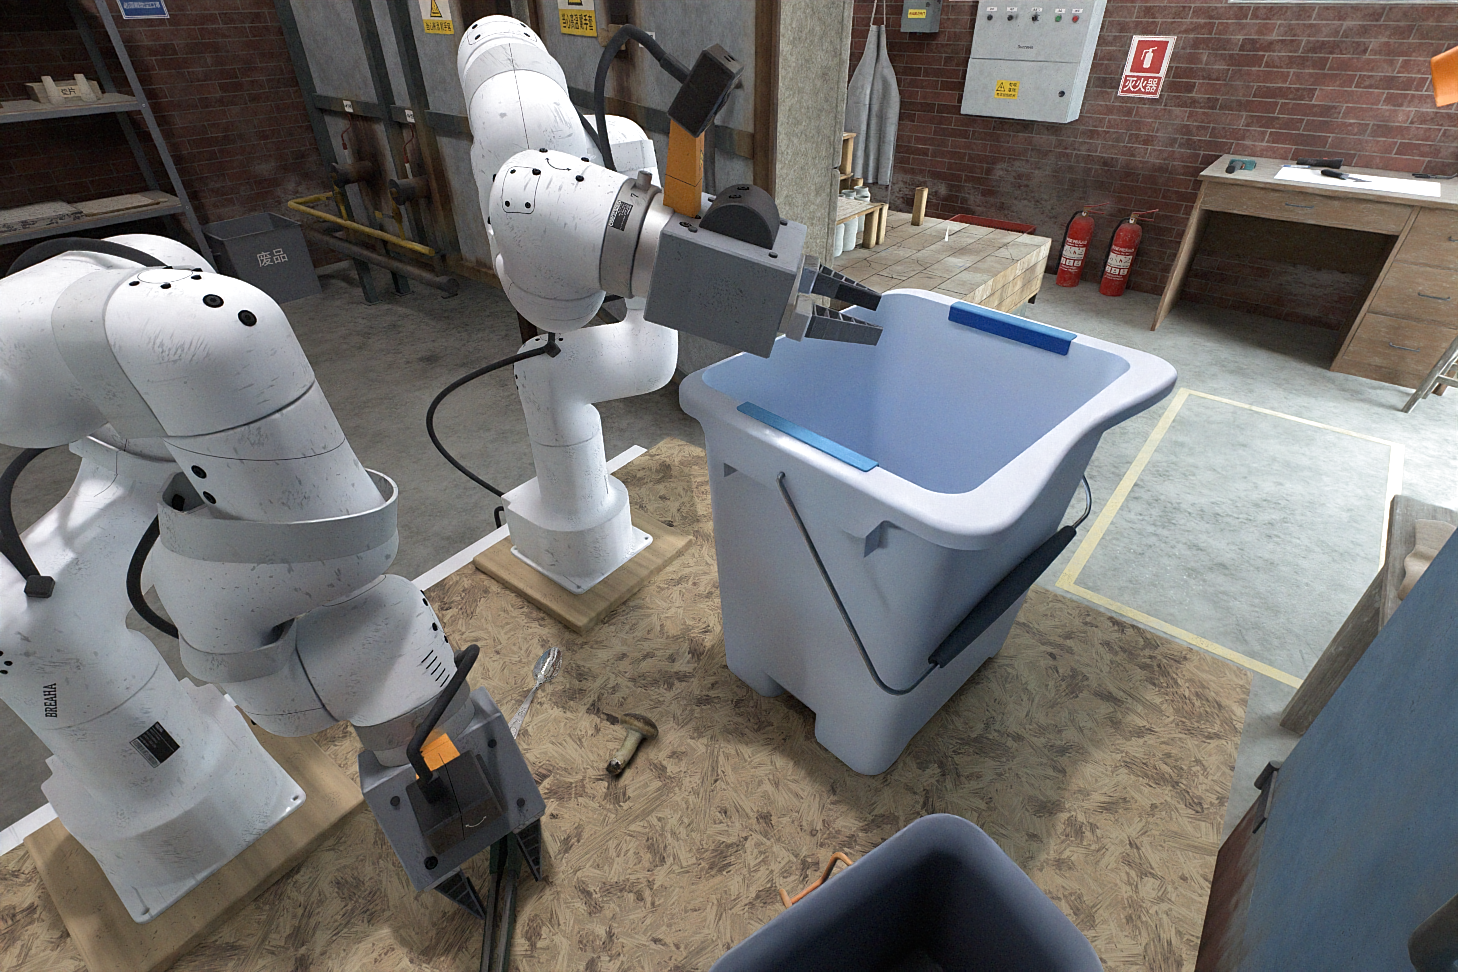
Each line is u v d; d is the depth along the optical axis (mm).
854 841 599
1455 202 2772
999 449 704
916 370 741
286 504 387
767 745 676
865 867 445
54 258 386
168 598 390
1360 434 2810
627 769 656
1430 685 821
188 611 390
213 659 405
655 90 1832
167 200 3606
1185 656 762
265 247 3914
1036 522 590
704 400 531
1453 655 798
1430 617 912
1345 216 3003
